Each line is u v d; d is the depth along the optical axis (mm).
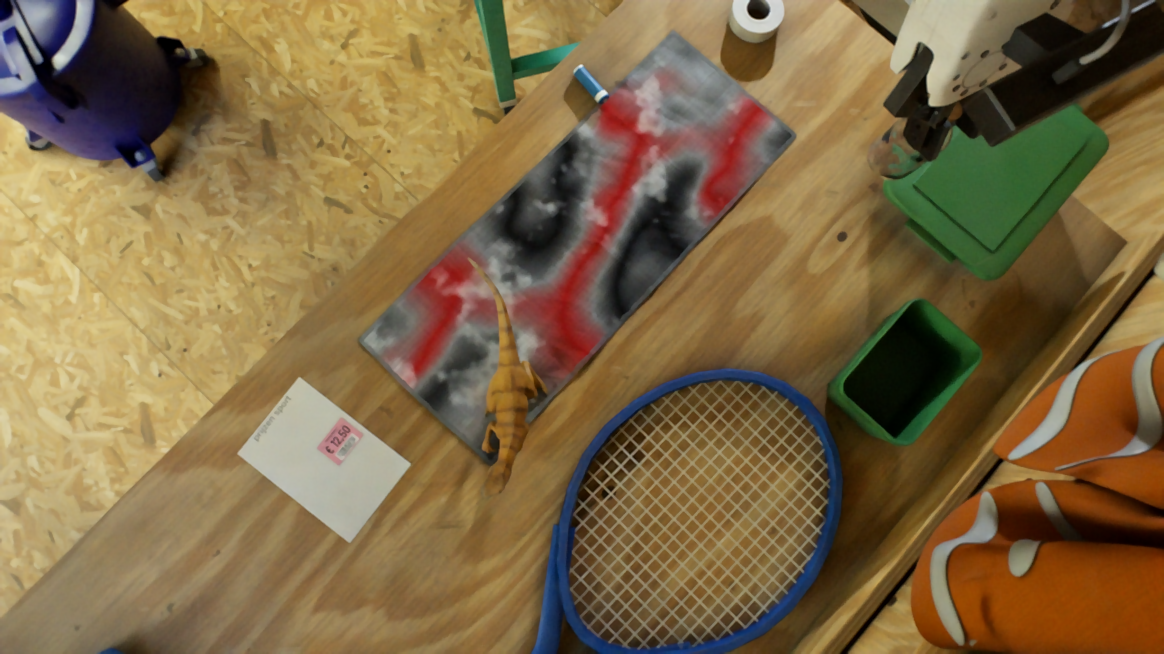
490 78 1788
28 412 1640
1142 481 444
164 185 1729
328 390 853
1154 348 507
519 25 1812
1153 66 1490
